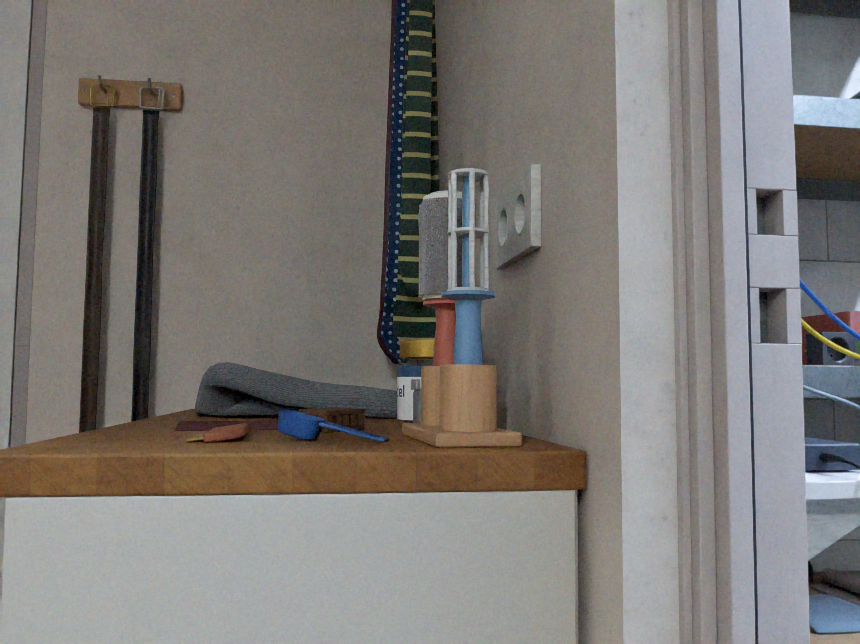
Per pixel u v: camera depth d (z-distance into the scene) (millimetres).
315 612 542
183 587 530
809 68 1679
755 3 533
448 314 707
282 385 1067
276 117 1500
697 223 521
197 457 539
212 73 1489
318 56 1522
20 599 515
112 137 1452
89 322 1386
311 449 575
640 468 522
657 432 526
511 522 567
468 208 645
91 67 1456
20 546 517
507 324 844
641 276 533
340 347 1484
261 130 1494
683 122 537
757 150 525
